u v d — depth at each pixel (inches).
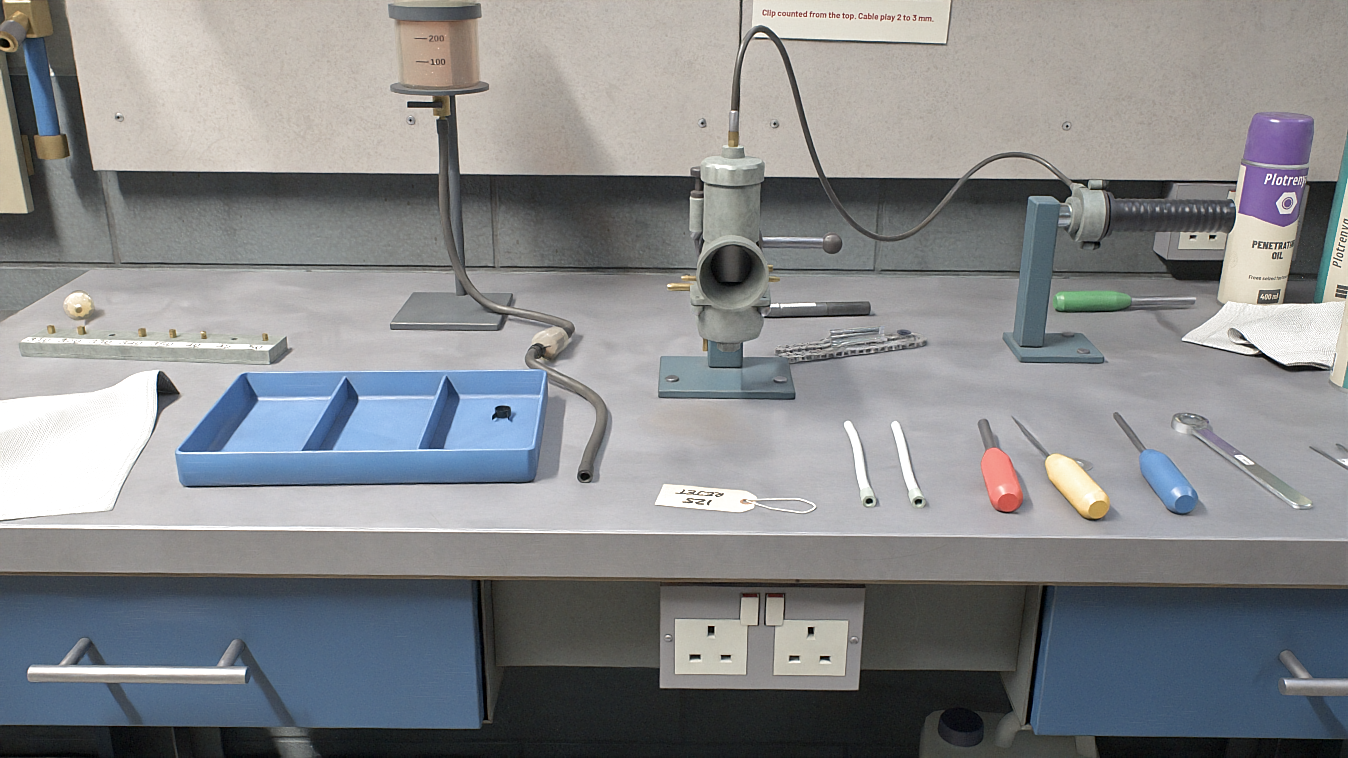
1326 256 51.07
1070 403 41.41
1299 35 51.34
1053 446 37.99
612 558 32.68
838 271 56.56
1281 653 34.37
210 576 33.11
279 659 34.72
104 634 34.46
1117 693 34.95
